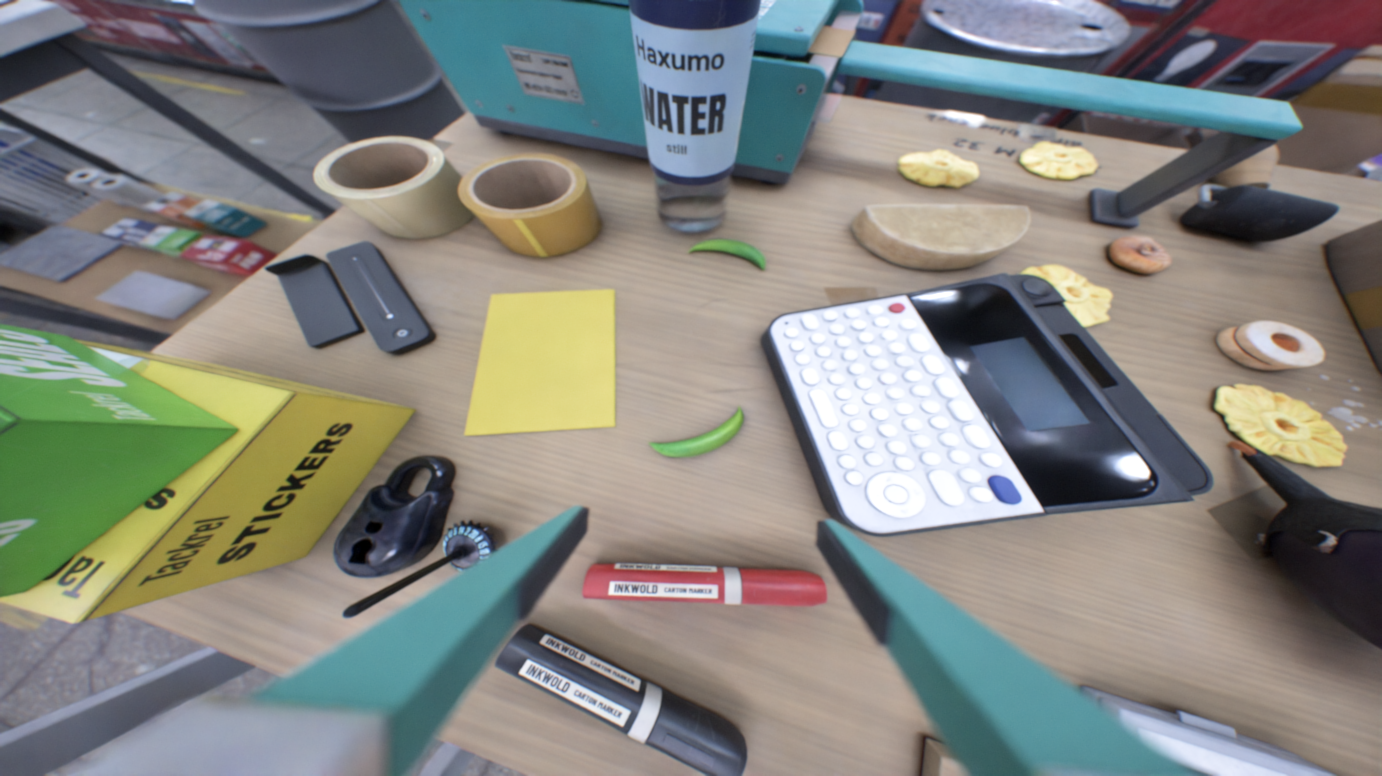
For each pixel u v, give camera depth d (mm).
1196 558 182
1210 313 253
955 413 178
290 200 1449
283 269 249
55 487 104
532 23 226
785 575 165
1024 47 660
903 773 145
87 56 605
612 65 238
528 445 203
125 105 1735
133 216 1133
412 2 233
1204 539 186
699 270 264
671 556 179
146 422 115
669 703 146
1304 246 285
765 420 212
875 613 57
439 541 180
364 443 186
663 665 159
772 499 192
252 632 162
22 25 539
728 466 199
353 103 1274
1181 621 169
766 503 191
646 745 147
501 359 227
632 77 243
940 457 171
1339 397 224
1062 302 202
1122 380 181
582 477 196
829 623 167
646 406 215
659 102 172
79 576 115
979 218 253
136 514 124
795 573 168
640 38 150
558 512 187
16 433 93
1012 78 226
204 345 229
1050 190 312
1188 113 213
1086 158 325
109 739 234
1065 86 222
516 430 206
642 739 136
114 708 240
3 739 209
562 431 207
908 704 154
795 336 207
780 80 219
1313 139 750
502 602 54
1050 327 186
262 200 1447
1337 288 265
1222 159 232
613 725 138
